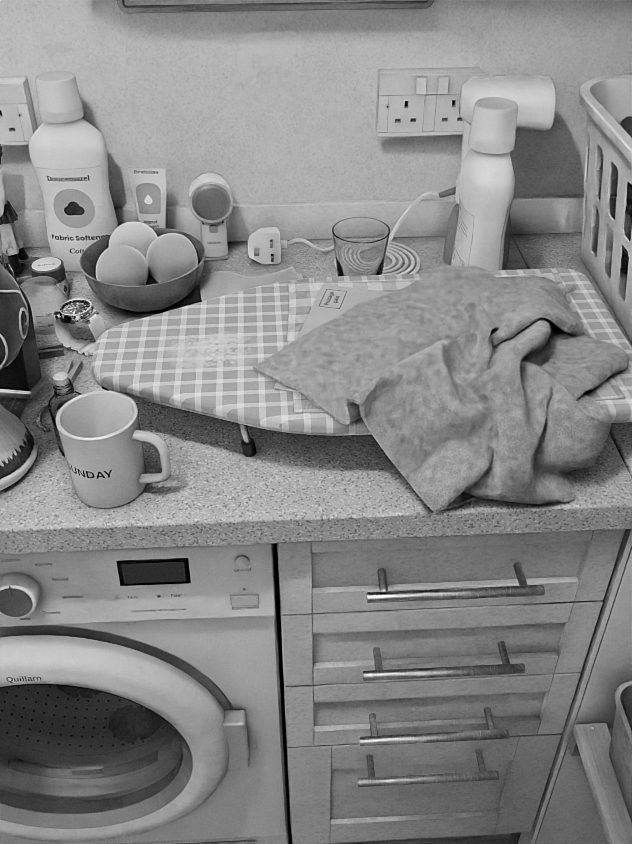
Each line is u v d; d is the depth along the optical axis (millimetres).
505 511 887
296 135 1263
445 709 1162
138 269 1136
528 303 935
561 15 1178
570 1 1167
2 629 1039
